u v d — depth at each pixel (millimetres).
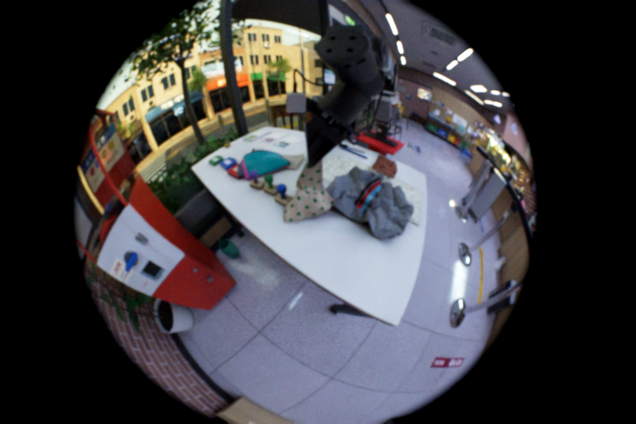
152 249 279
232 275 919
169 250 352
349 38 58
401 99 4911
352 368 428
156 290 293
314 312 747
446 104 2538
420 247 257
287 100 136
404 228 277
